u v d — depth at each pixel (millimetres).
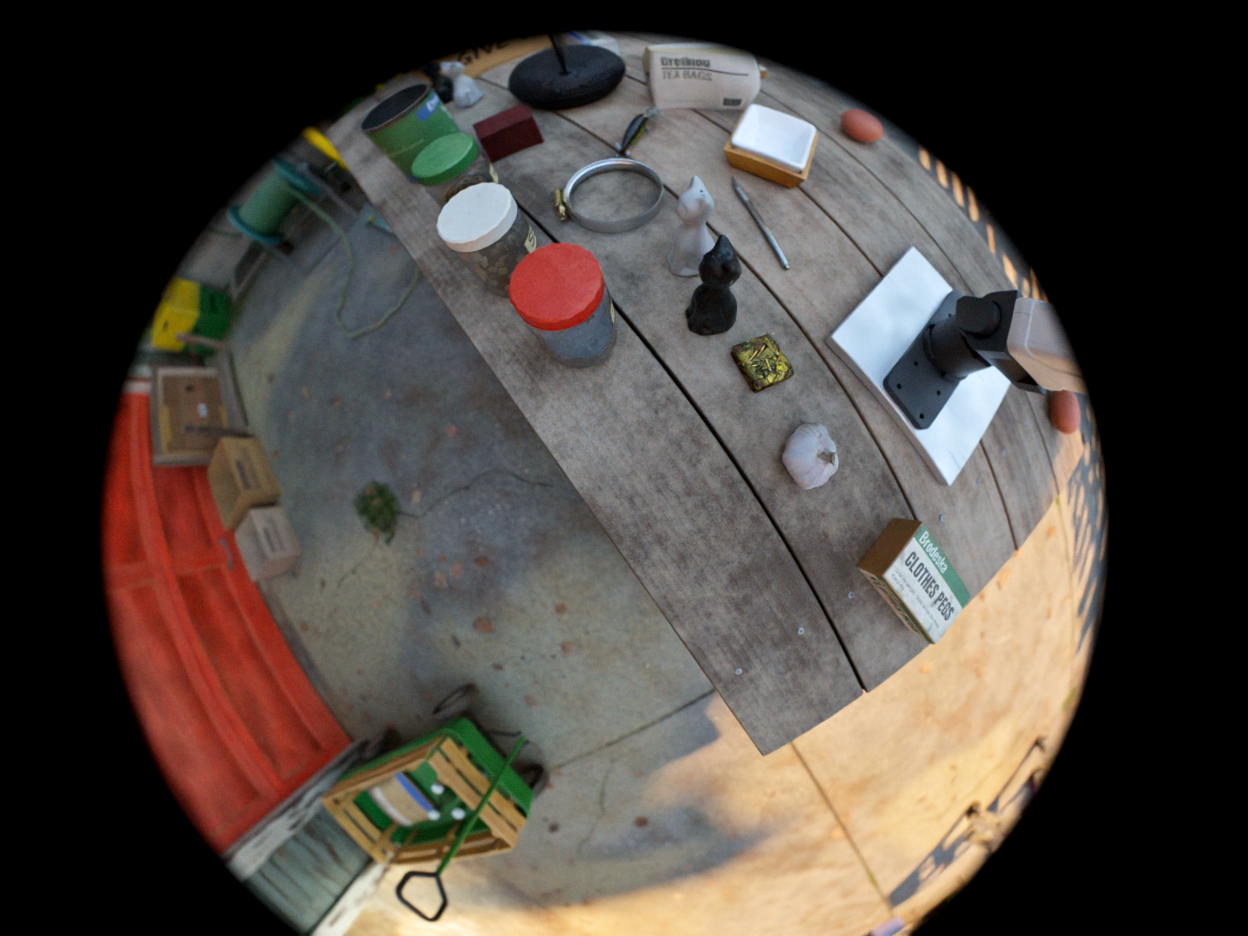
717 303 271
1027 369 144
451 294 356
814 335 311
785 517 339
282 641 1448
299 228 1206
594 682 1249
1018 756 1004
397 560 1303
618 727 1260
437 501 1248
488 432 1192
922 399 277
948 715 1070
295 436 1321
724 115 275
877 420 312
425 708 1377
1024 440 275
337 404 1266
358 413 1257
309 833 890
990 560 304
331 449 1295
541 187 325
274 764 1036
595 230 323
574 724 1283
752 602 354
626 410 348
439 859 930
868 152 249
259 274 1276
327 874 811
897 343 282
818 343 312
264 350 1309
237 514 1187
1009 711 1007
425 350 1188
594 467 359
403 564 1301
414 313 1177
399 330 1193
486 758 1025
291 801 944
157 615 826
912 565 278
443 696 1353
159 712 634
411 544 1285
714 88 229
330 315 1230
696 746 1230
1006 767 1024
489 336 357
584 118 301
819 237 292
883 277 277
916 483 313
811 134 224
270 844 694
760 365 308
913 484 314
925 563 275
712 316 290
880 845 1181
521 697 1299
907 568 279
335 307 1222
